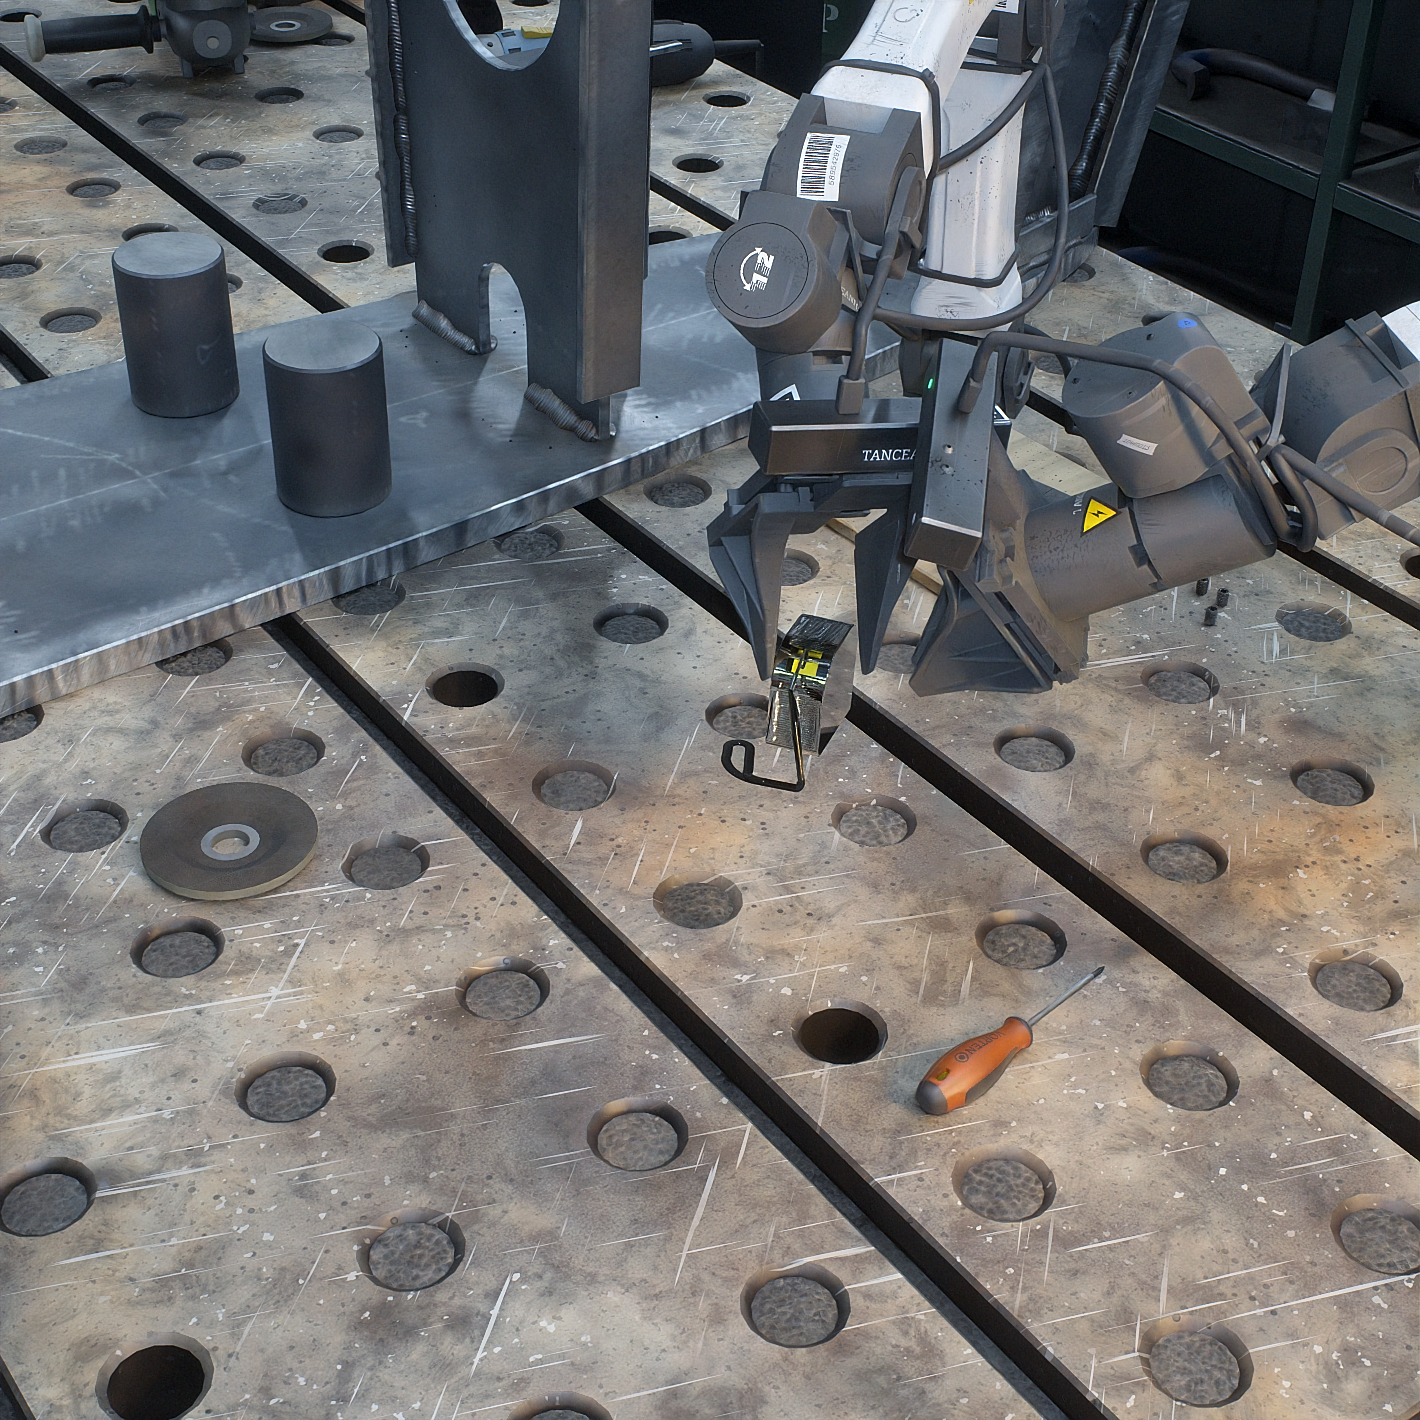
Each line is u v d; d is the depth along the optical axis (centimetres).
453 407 163.7
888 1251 106.6
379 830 126.4
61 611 139.9
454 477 155.1
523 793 129.5
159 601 141.1
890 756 133.3
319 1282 99.6
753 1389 95.3
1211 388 95.9
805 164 113.5
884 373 174.7
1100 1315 99.0
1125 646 143.7
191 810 125.7
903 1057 112.2
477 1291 99.4
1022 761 134.0
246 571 144.3
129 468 155.1
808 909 121.5
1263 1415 94.8
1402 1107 110.4
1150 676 141.7
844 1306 99.4
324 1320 97.9
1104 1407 95.0
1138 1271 101.1
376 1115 108.1
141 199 200.8
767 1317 99.0
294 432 146.7
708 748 133.6
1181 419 95.6
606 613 146.1
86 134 213.7
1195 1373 97.0
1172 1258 101.8
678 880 123.7
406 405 163.8
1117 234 358.0
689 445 162.0
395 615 144.9
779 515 108.4
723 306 107.1
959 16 120.0
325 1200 103.6
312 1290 99.2
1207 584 148.5
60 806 127.6
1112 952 119.1
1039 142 178.1
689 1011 115.4
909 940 119.6
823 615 146.0
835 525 154.6
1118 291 189.0
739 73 231.8
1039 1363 97.9
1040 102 176.1
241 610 142.0
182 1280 99.5
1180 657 142.8
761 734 136.0
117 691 137.1
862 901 122.2
